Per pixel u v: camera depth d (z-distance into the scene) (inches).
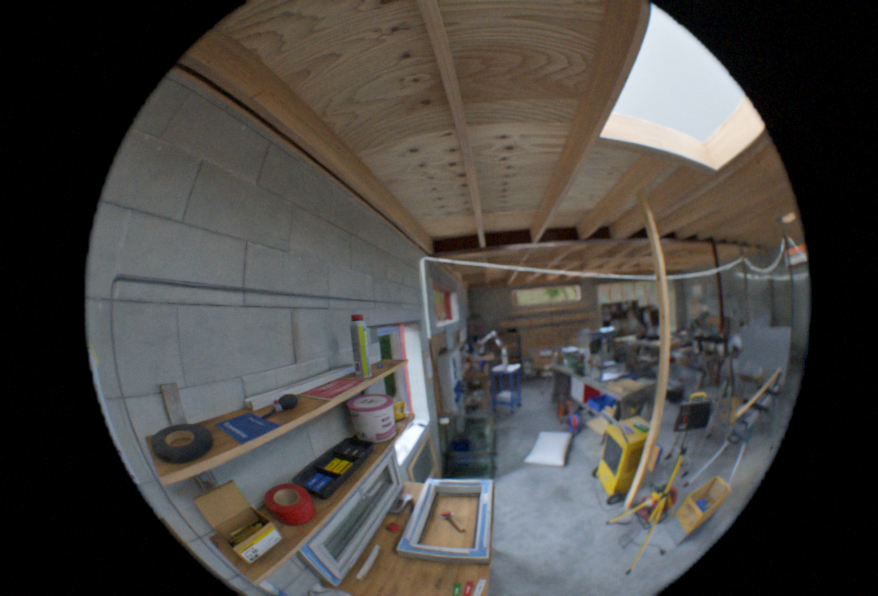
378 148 41.33
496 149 45.22
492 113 33.27
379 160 45.80
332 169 35.49
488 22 12.89
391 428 34.97
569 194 66.69
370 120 32.27
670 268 213.34
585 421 114.90
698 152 22.00
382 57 18.46
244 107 15.54
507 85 25.71
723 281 135.15
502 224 96.44
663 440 64.18
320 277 34.69
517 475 80.77
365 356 32.86
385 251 61.79
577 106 27.93
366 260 51.00
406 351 85.20
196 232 12.50
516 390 199.12
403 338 84.94
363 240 50.03
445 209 78.13
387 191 59.14
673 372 133.92
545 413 140.79
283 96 17.87
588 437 96.48
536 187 63.44
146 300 6.71
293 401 18.39
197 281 13.13
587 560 23.91
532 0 7.31
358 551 19.89
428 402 85.20
